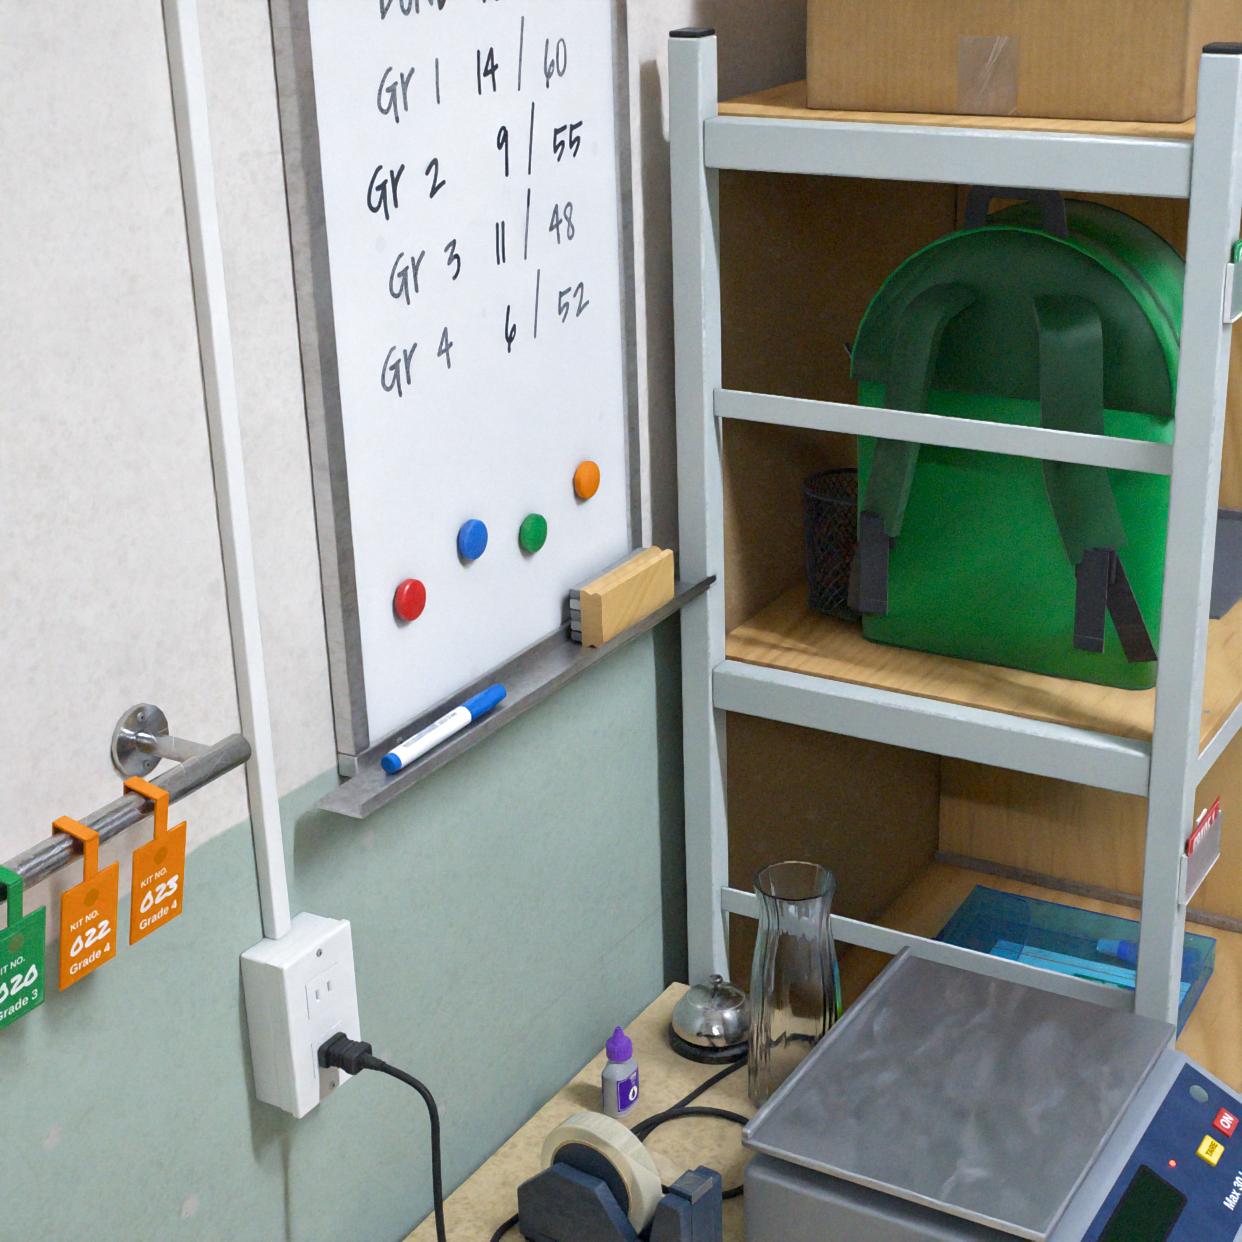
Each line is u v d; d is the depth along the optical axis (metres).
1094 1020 1.629
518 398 1.548
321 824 1.442
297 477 1.357
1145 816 2.279
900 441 1.684
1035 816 2.351
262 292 1.297
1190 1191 1.500
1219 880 2.258
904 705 1.708
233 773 1.350
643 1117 1.702
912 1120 1.513
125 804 1.163
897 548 1.784
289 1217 1.486
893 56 1.591
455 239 1.444
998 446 1.595
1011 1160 1.465
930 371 1.657
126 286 1.194
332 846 1.458
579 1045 1.826
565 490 1.628
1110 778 1.629
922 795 2.364
